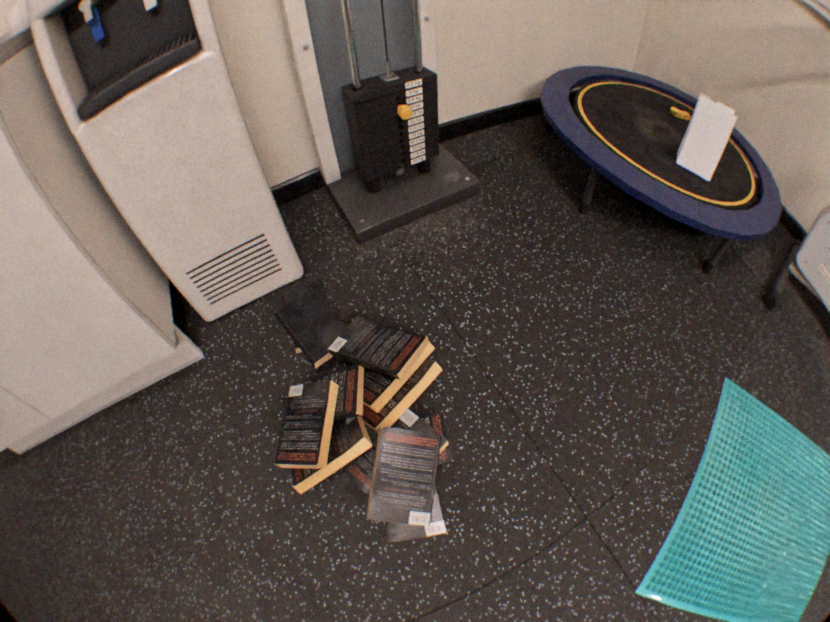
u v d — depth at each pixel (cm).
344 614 50.9
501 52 113.0
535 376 80.2
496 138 132.2
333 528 62.6
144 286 65.1
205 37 43.4
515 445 71.5
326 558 58.6
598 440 70.1
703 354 78.6
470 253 100.9
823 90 56.3
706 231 77.3
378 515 57.5
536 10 103.6
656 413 71.7
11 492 48.6
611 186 115.9
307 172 113.4
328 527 62.7
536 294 92.5
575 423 73.0
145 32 41.8
